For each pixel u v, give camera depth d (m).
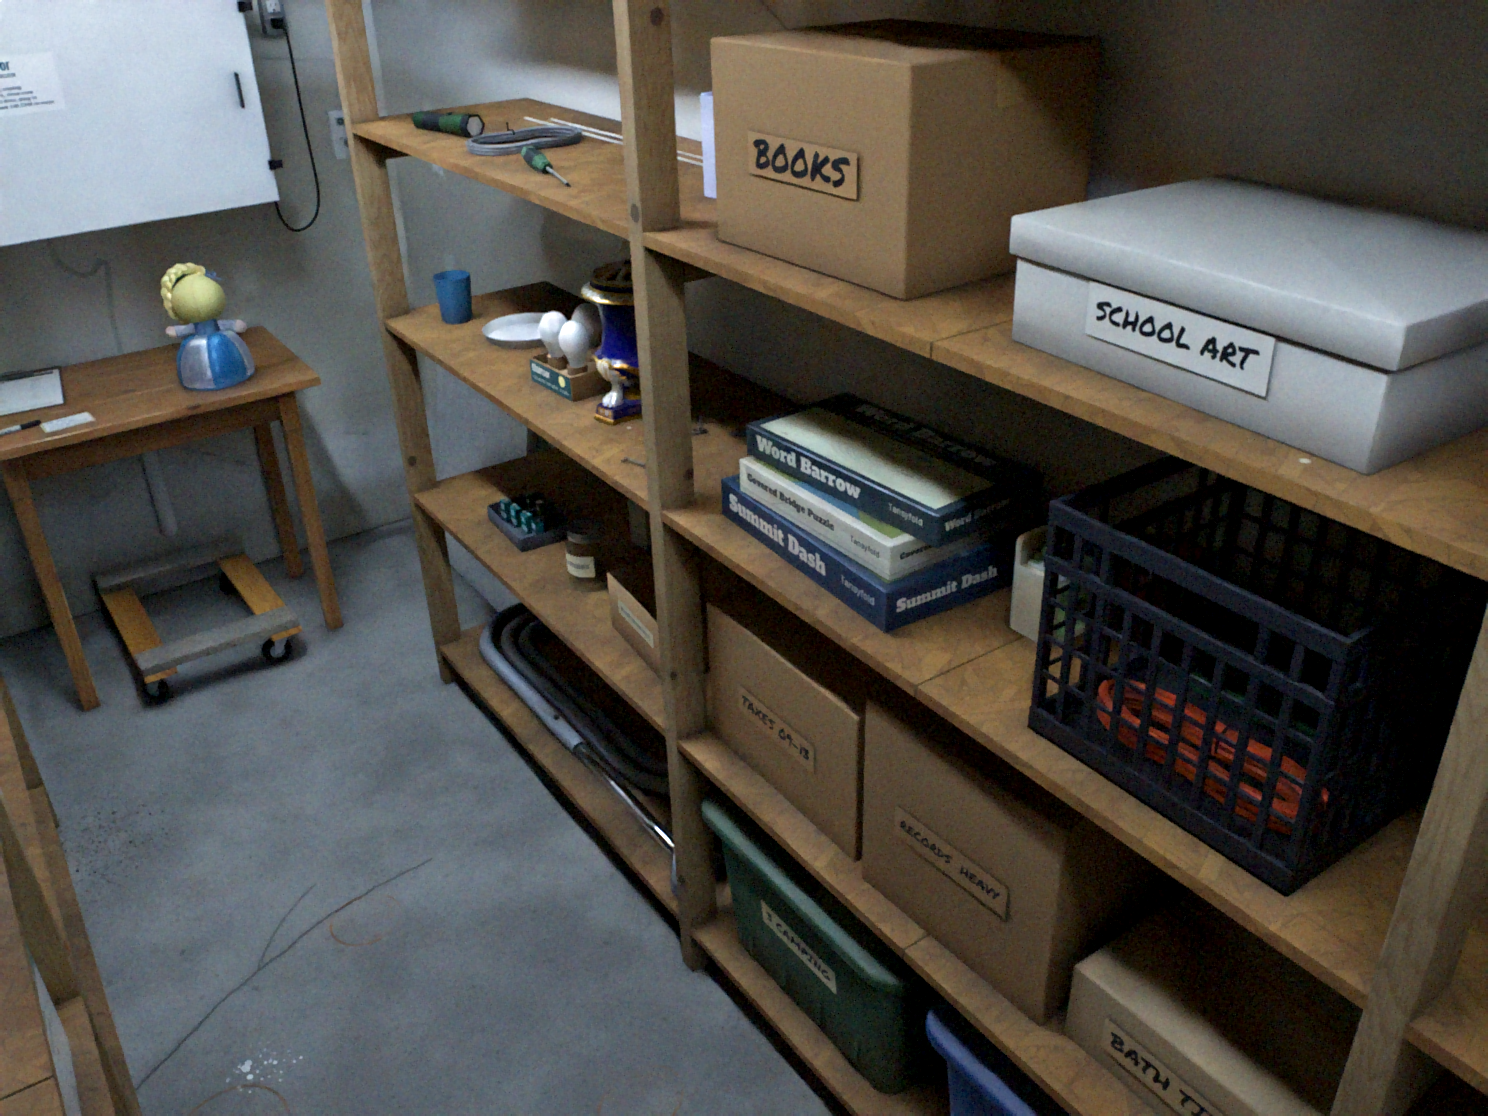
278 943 2.436
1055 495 1.766
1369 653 1.041
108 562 3.566
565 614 2.447
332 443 3.821
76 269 3.230
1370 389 0.934
